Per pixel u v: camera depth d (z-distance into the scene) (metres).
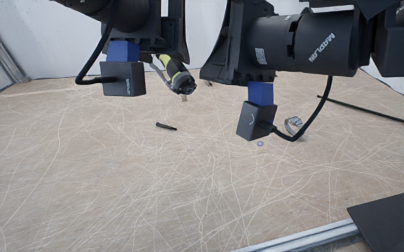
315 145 0.529
